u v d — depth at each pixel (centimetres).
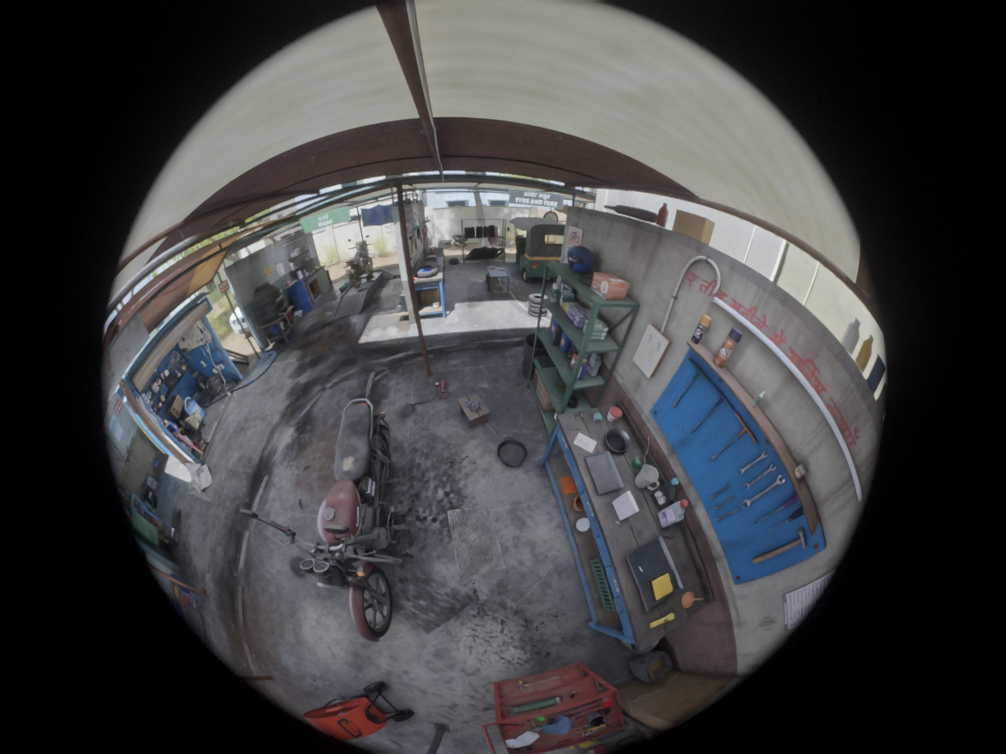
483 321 429.8
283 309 361.4
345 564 81.8
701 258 76.4
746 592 33.5
